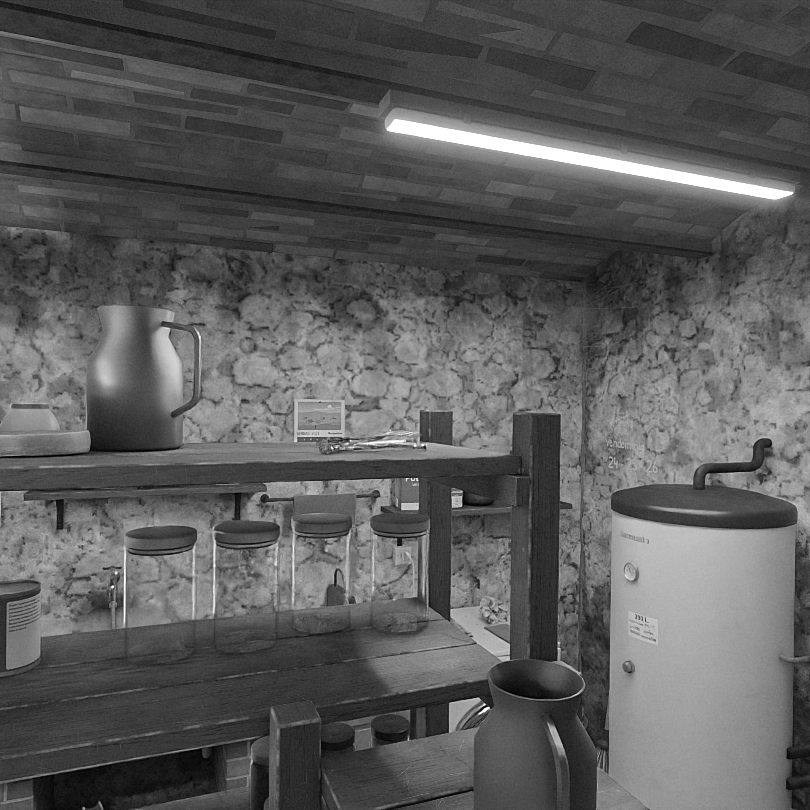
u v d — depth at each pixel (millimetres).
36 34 1126
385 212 2154
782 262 2394
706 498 2109
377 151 1966
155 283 2696
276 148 1904
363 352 3038
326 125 1823
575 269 3363
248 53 1195
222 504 2803
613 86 1448
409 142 1930
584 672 3465
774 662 2030
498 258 3173
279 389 2889
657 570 2108
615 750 2286
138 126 1764
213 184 1961
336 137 1885
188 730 718
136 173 1882
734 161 1646
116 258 2639
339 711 782
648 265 3041
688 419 2801
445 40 1285
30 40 1431
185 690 809
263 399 2865
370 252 2979
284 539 2905
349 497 2925
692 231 2605
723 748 2011
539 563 862
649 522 2132
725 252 2633
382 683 836
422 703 822
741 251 2558
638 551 2169
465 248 3058
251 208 2586
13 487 654
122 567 2659
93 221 2541
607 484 3306
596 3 1244
